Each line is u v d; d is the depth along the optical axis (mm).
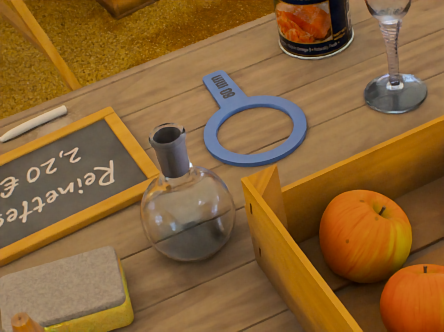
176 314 835
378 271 781
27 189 982
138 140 1022
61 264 854
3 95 2478
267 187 785
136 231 920
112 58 2517
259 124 1007
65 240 927
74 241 924
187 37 2530
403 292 721
